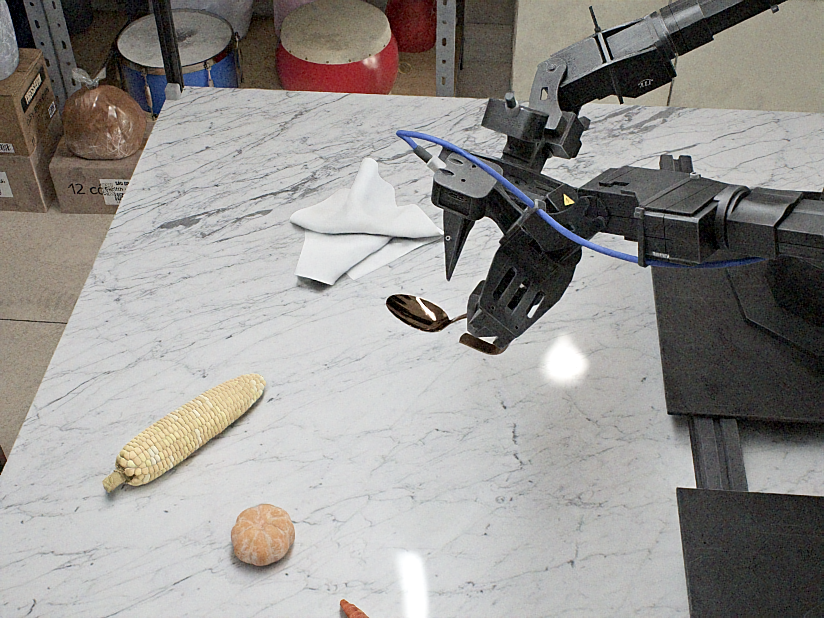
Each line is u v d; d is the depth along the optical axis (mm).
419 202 1429
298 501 1087
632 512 1076
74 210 2621
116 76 2848
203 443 1121
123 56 2634
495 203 872
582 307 1286
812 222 710
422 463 1120
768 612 944
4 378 2244
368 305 1289
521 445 1137
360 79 2594
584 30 2592
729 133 1540
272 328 1262
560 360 1224
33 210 2627
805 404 1115
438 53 2483
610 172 826
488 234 1382
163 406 1177
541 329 1260
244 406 1149
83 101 2471
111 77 2844
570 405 1176
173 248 1364
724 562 981
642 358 1226
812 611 935
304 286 1313
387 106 1591
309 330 1260
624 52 998
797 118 1566
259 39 2980
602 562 1035
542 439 1143
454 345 1242
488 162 883
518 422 1159
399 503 1085
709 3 979
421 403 1179
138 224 1398
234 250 1361
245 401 1145
